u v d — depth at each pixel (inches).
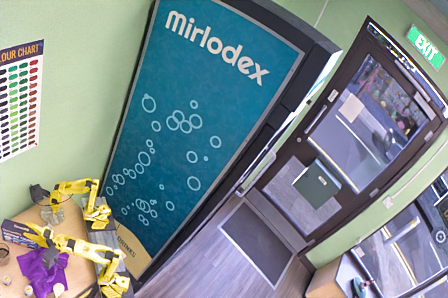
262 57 22.72
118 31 31.39
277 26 18.74
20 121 35.20
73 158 50.74
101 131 49.27
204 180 41.07
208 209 43.60
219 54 26.99
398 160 40.94
